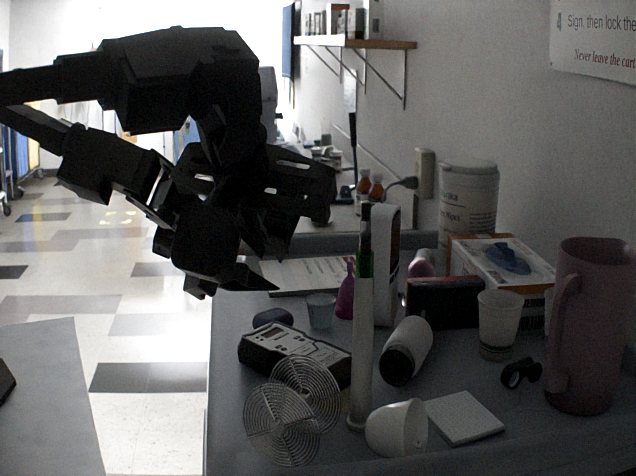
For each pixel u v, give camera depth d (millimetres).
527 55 1142
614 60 832
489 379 756
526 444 568
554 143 1058
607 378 647
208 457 607
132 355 3135
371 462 547
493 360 797
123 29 7101
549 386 629
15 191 6626
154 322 3531
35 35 6882
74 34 6990
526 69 1151
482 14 1348
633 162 813
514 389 731
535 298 866
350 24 2018
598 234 920
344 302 922
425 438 611
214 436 636
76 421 795
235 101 456
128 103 383
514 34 1192
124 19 7073
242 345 778
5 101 349
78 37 7010
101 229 5244
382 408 603
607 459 595
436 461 551
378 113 2399
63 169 658
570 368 657
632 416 592
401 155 2090
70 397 852
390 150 2234
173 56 411
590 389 649
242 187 500
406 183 1770
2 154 5450
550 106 1064
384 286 861
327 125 3679
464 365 793
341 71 3171
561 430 581
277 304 973
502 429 642
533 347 836
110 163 663
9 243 4799
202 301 3852
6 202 5574
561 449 577
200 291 702
